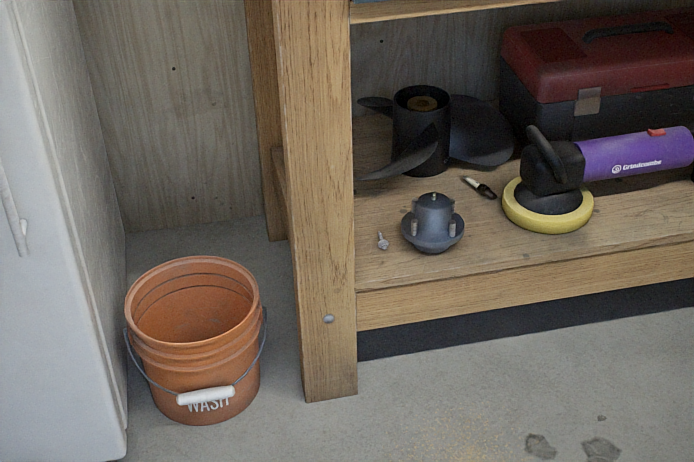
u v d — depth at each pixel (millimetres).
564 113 1514
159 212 1833
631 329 1585
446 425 1418
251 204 1869
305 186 1200
